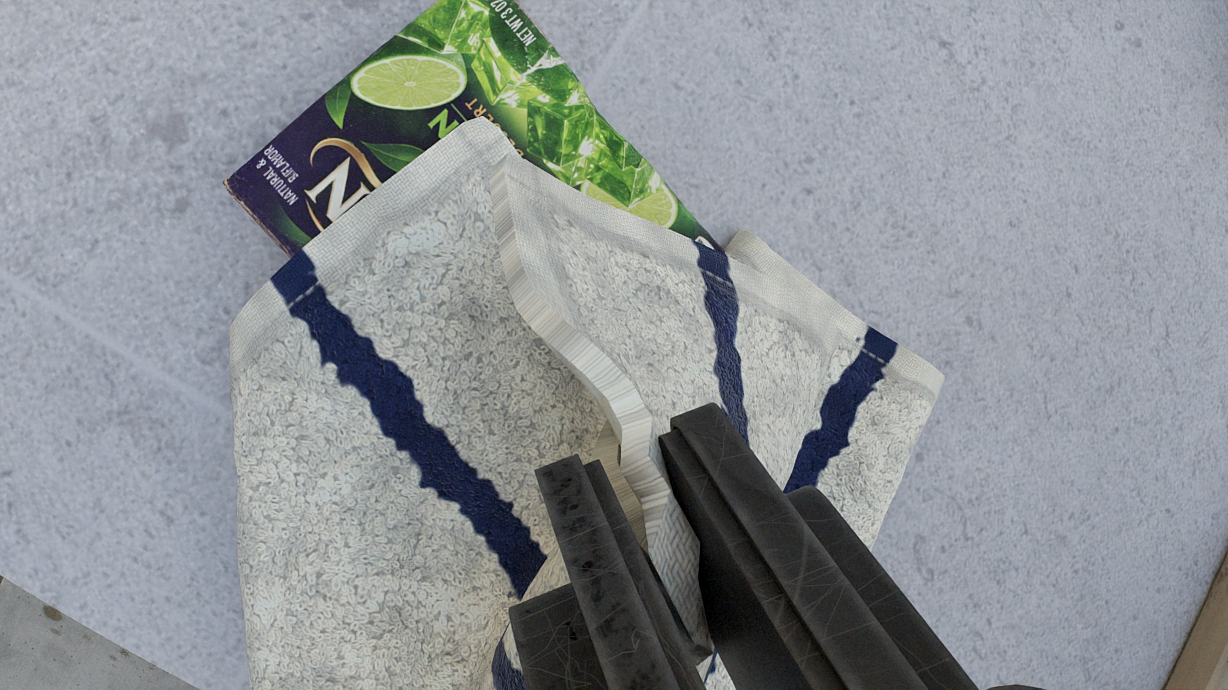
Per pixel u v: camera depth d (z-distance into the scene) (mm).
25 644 826
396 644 153
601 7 187
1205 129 238
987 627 221
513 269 99
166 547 166
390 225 145
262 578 150
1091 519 229
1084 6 224
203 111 166
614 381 84
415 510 155
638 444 79
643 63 190
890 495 197
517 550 159
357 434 150
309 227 146
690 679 56
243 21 167
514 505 156
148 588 165
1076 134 224
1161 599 239
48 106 157
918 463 213
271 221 145
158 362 165
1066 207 223
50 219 158
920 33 209
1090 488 229
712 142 195
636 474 77
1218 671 226
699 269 139
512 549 159
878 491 195
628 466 78
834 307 201
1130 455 233
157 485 166
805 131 201
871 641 54
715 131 195
